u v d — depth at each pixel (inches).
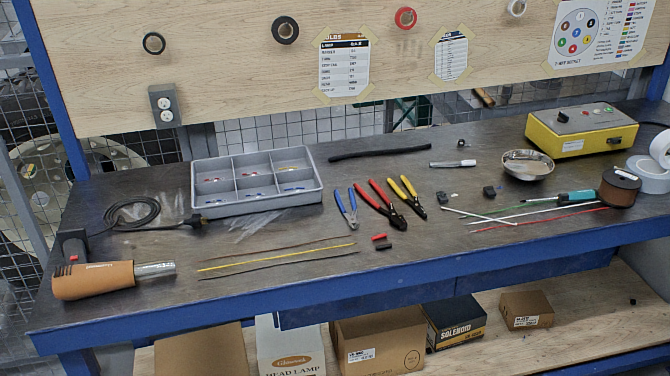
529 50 68.41
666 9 69.79
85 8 53.92
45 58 55.29
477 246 51.72
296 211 57.40
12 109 73.18
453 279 57.67
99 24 55.03
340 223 55.41
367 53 63.49
